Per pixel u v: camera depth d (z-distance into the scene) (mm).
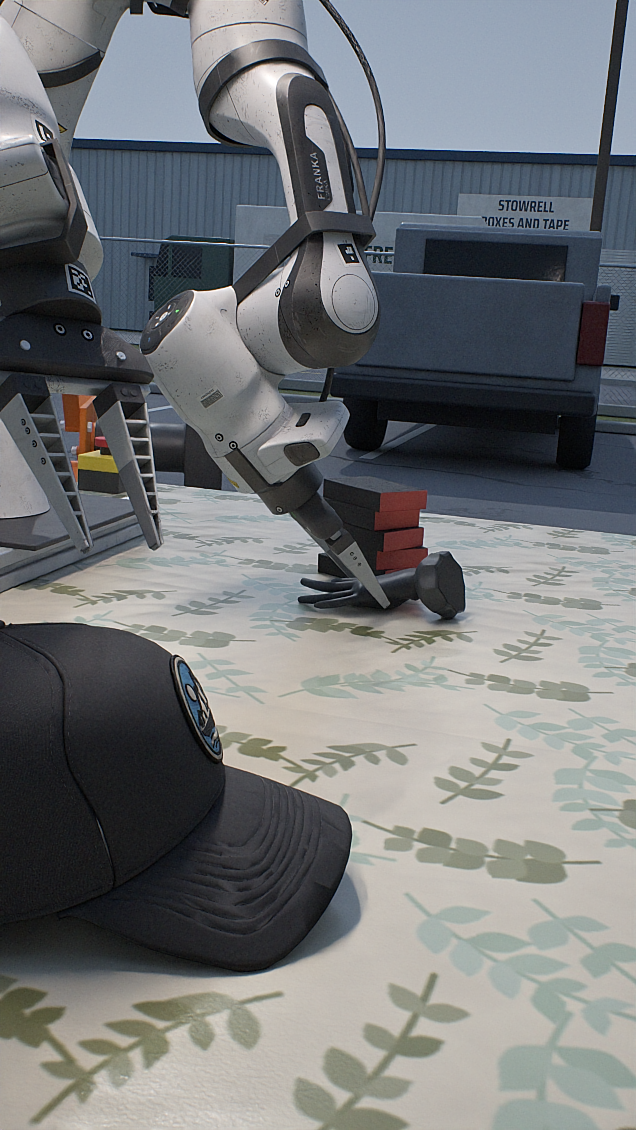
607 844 652
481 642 1042
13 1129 403
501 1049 464
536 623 1120
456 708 862
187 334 977
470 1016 484
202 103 1041
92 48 1135
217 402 1000
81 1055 444
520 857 629
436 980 508
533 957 532
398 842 637
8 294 609
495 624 1107
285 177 986
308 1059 450
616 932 559
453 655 996
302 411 1046
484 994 500
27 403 596
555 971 522
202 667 919
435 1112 425
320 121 995
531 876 609
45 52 1112
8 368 592
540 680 943
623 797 719
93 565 1240
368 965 516
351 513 1224
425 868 610
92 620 1031
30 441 585
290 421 1037
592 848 646
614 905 584
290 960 516
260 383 1024
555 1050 465
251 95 1000
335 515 1056
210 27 1018
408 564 1229
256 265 1014
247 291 1024
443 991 500
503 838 651
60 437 593
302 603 1138
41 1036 453
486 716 849
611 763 774
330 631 1045
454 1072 448
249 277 1021
